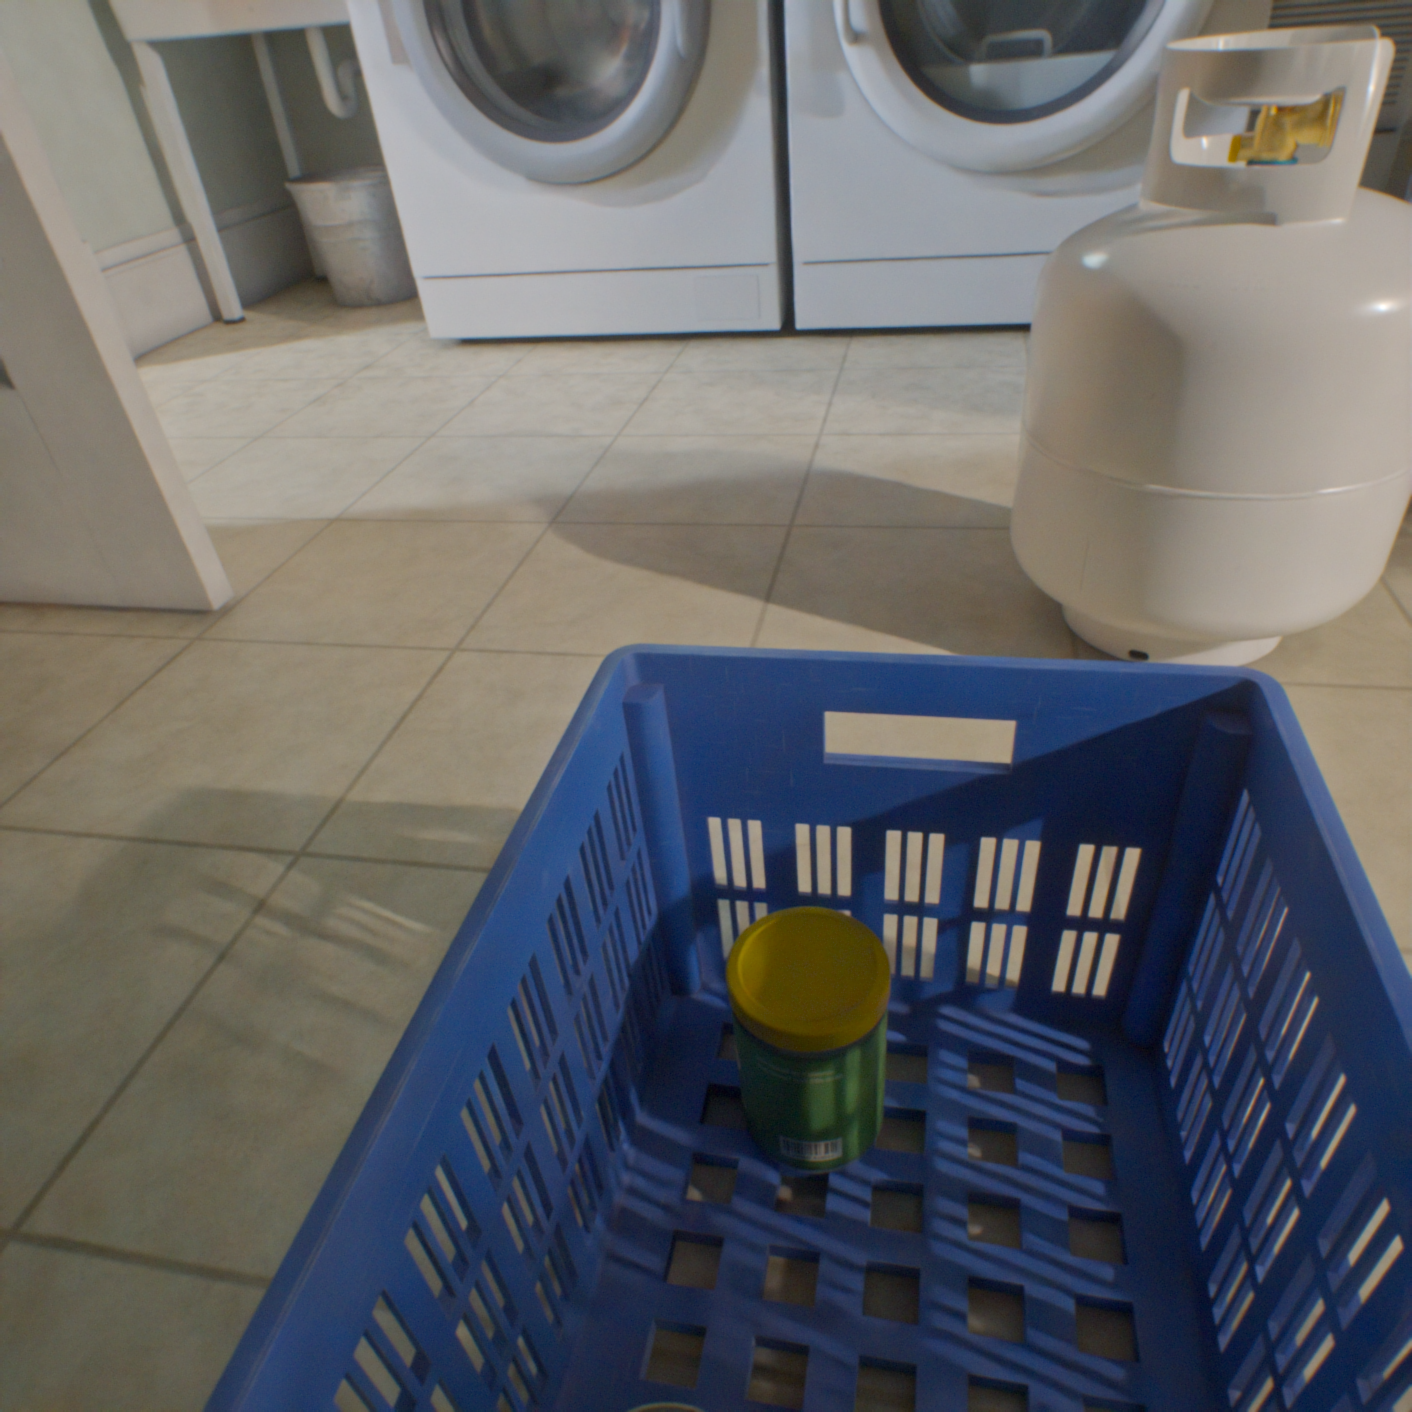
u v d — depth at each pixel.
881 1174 0.514
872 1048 0.468
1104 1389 0.429
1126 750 0.458
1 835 0.815
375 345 1.993
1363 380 0.662
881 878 0.538
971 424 1.394
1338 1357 0.308
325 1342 0.257
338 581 1.146
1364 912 0.316
